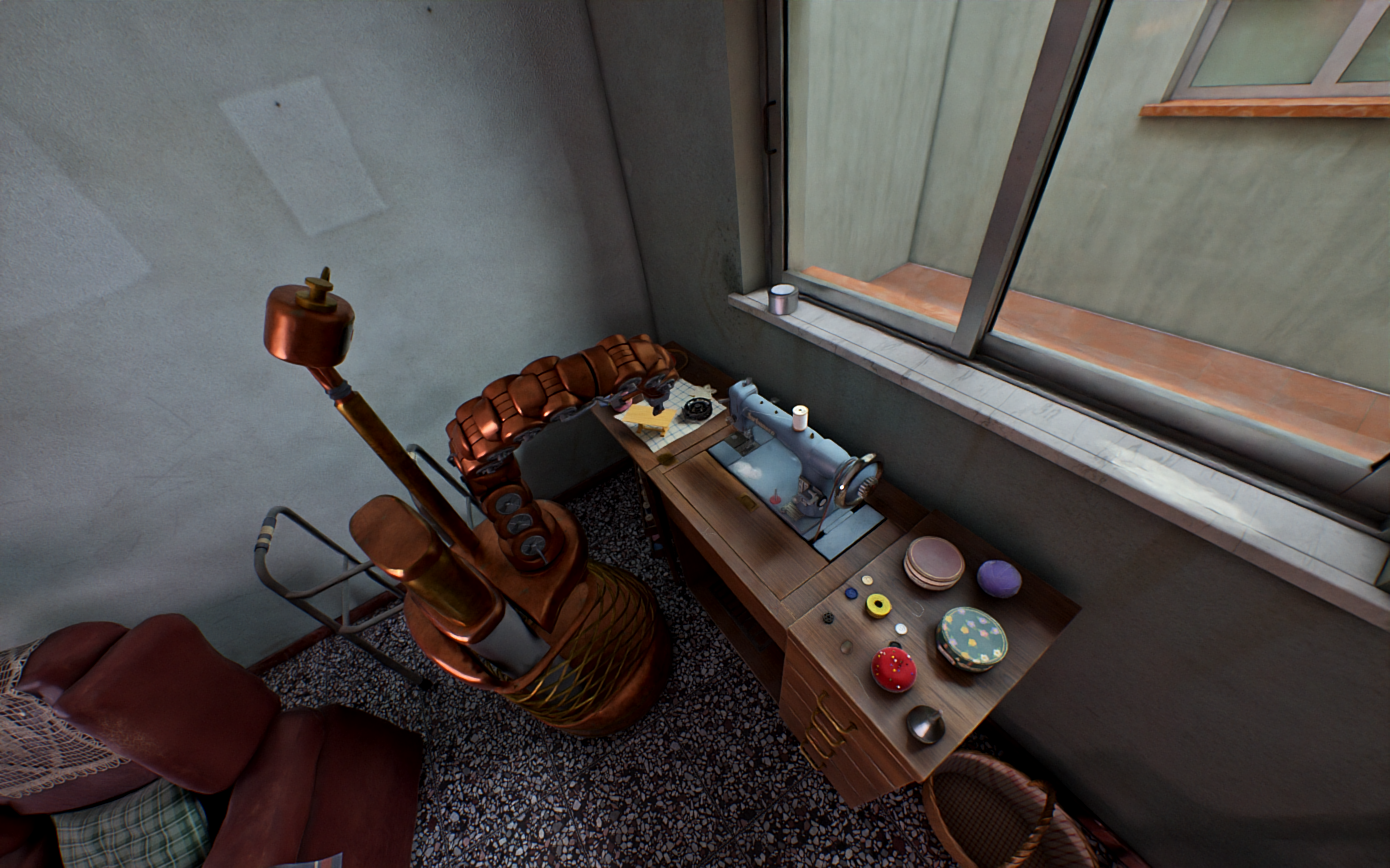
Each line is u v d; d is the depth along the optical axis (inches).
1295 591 19.04
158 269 39.10
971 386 30.94
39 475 41.99
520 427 25.93
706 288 54.54
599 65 49.13
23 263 34.16
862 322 39.98
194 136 35.80
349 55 38.22
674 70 39.19
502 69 44.86
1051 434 26.36
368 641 71.19
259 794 34.45
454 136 46.06
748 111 36.85
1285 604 19.58
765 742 50.60
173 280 40.11
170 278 39.91
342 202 44.09
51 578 47.21
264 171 39.52
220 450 50.20
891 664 26.16
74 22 29.27
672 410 49.37
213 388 46.60
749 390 39.87
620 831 46.73
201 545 54.64
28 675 27.63
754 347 51.93
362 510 32.06
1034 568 32.04
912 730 24.36
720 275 50.43
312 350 25.99
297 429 53.77
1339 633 18.24
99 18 29.78
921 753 23.86
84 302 37.46
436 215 49.42
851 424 43.43
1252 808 25.05
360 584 71.65
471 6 40.68
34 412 39.37
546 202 55.01
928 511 36.33
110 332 39.52
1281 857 24.69
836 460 32.49
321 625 71.81
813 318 42.05
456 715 59.65
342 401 30.51
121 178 34.76
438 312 55.53
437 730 58.52
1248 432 21.43
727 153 39.12
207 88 34.68
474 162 48.44
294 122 38.78
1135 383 25.26
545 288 61.38
